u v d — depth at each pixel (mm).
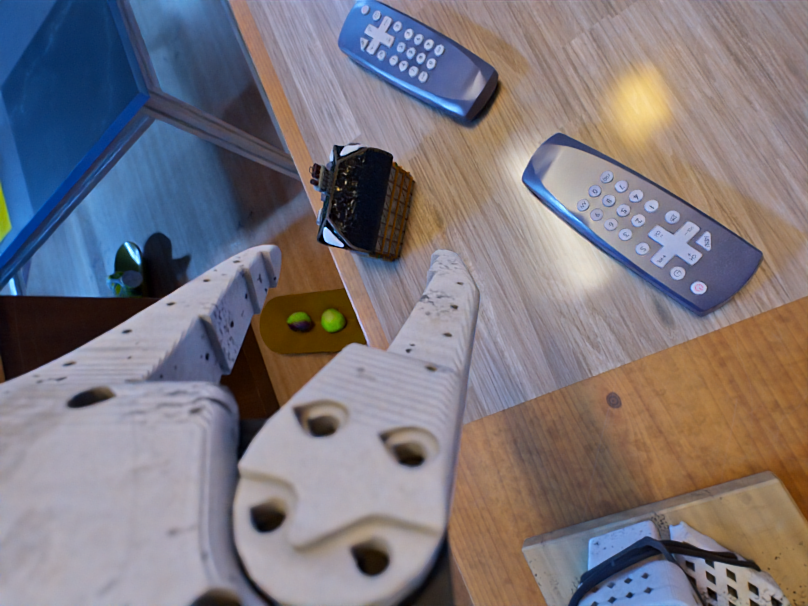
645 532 214
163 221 1877
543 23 292
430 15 330
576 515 282
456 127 320
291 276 1550
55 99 903
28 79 955
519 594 298
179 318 76
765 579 216
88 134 846
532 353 294
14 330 975
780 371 236
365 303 356
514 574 300
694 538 228
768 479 228
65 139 884
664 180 260
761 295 239
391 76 321
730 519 233
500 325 304
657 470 261
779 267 235
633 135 268
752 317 241
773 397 237
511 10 302
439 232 326
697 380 253
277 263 110
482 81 289
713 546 227
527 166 277
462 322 79
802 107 231
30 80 951
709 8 250
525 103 297
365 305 356
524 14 298
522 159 298
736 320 244
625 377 269
